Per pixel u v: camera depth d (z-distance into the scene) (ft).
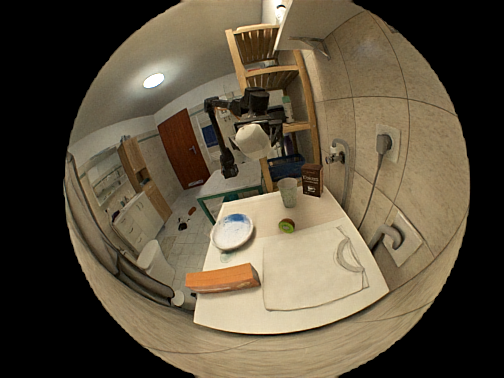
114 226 2.626
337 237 1.098
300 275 0.890
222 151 2.608
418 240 0.343
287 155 2.801
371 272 0.674
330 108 1.329
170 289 1.483
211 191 2.607
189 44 1.794
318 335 0.317
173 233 5.707
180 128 7.893
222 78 6.449
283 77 1.953
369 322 0.171
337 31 0.364
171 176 9.382
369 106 0.685
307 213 1.553
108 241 0.666
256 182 2.481
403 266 0.446
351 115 0.986
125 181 4.168
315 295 0.685
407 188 0.515
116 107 1.977
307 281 0.822
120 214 3.136
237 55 1.193
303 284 0.807
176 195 9.674
